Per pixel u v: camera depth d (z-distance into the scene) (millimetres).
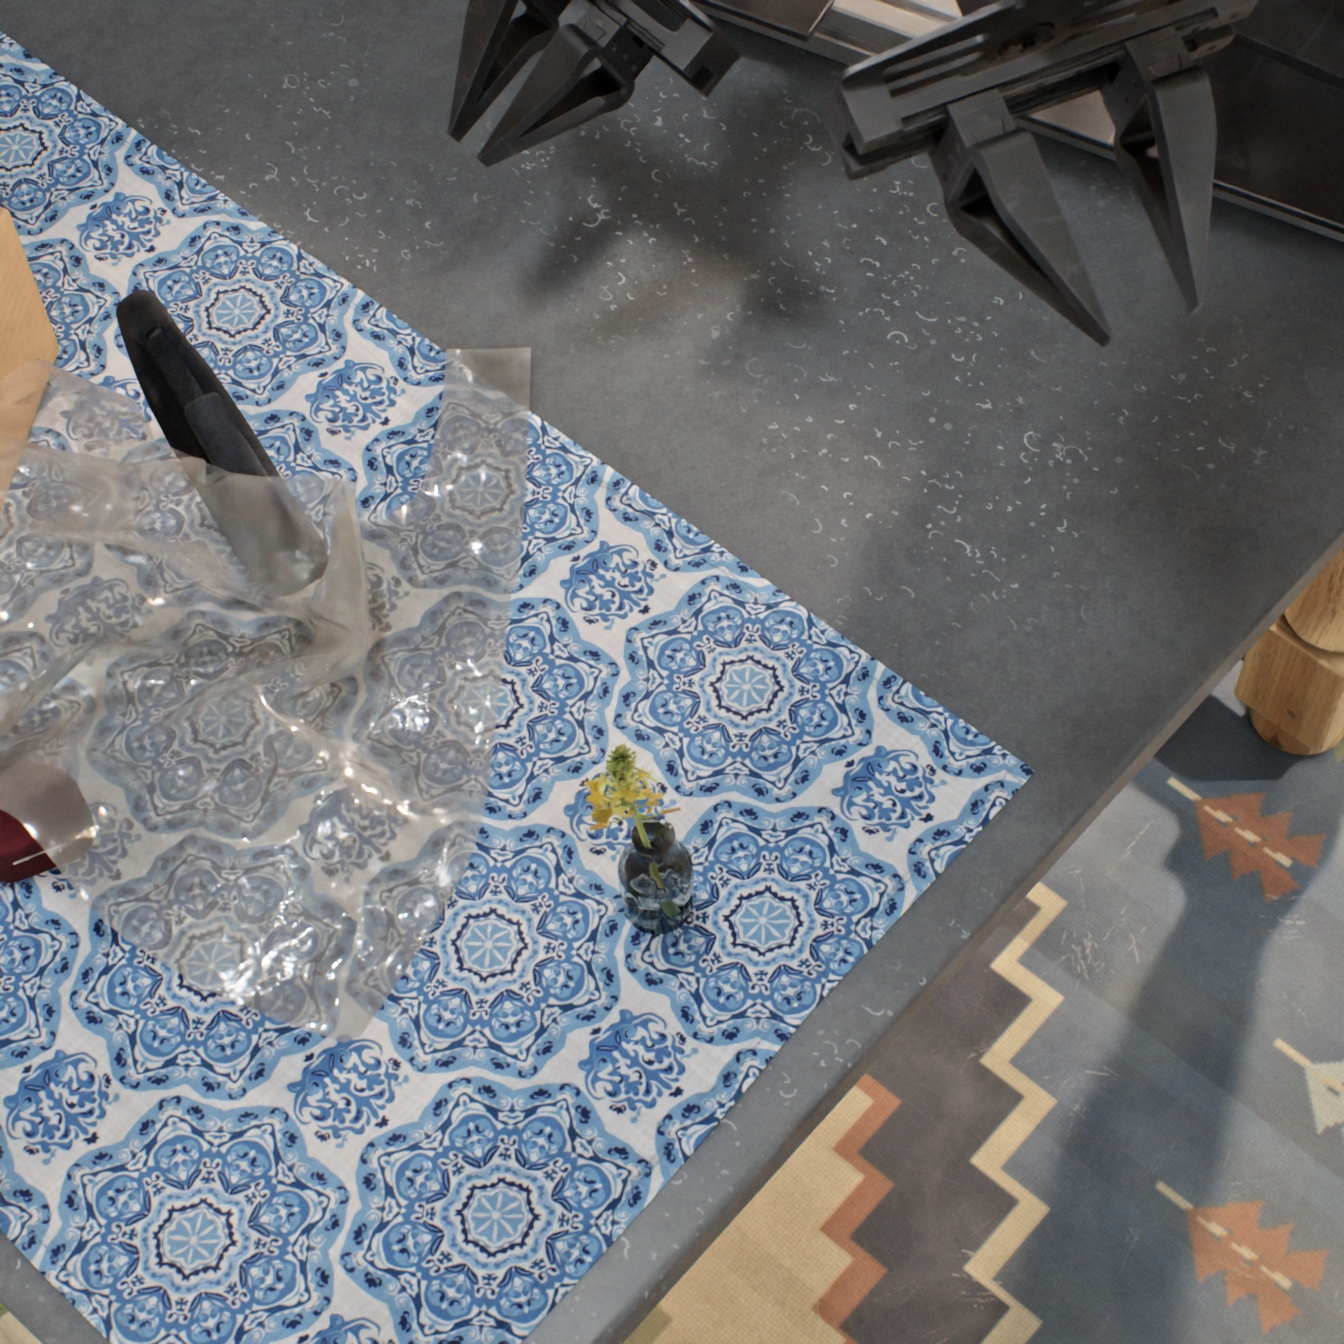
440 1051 1165
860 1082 1981
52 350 1360
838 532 1304
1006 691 1255
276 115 1456
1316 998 2008
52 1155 1145
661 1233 1121
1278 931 2037
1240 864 2068
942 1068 1985
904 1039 1998
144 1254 1121
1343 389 1341
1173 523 1302
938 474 1321
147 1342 1102
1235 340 1359
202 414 1167
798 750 1240
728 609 1281
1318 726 2040
